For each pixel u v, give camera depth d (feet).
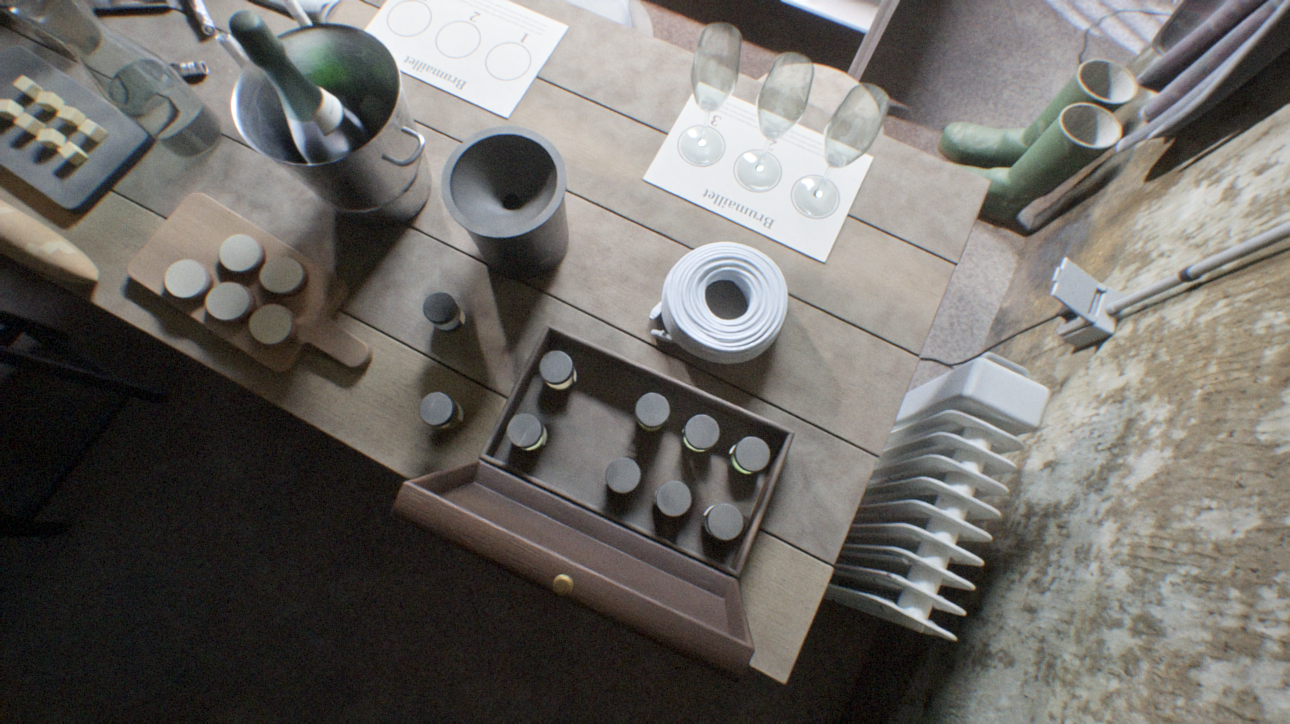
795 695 4.675
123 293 2.856
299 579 4.896
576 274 2.875
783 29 6.268
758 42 6.225
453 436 2.681
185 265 2.775
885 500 3.914
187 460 5.142
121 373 5.336
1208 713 2.154
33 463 5.136
